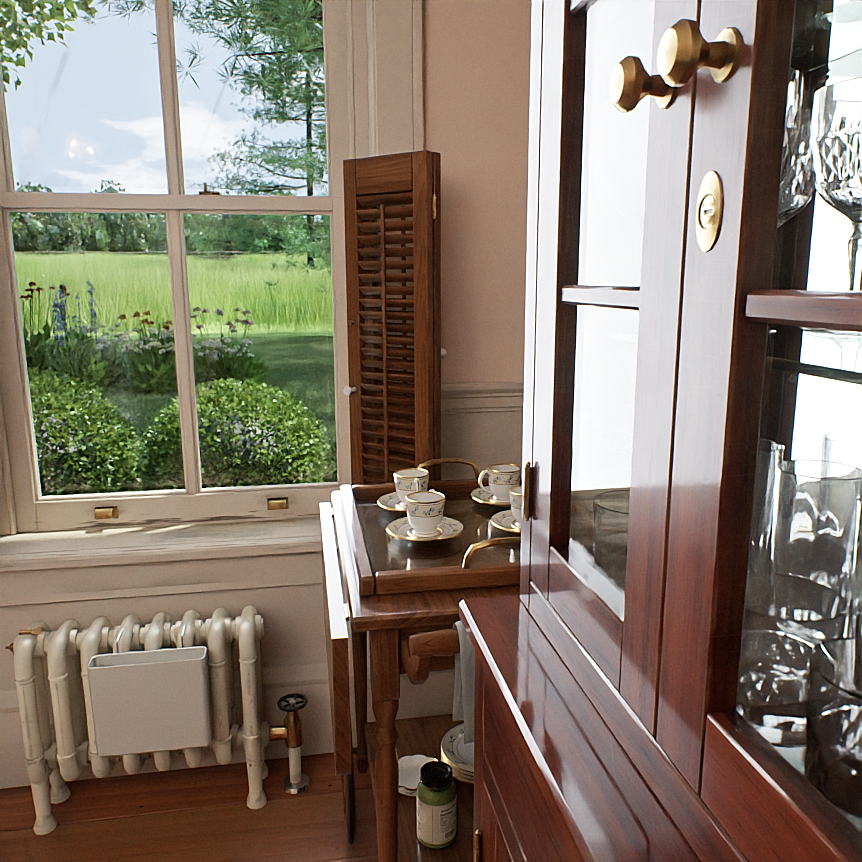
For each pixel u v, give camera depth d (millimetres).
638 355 488
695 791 436
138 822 1596
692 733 437
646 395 479
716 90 387
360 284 1548
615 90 431
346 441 1855
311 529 1775
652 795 490
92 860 1492
